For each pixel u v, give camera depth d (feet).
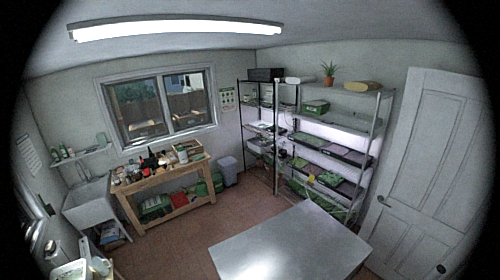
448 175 2.996
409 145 3.634
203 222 8.141
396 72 4.574
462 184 2.766
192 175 9.918
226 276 3.346
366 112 5.806
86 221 5.469
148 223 7.361
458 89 2.455
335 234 4.098
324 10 2.529
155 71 6.985
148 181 6.699
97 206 5.588
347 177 7.268
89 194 6.488
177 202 8.512
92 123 6.174
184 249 6.809
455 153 2.793
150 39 3.841
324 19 3.104
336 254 3.610
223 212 8.700
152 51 5.913
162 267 6.031
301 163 8.657
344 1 2.034
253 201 9.331
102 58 4.979
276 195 9.517
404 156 3.798
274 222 4.612
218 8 2.364
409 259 4.124
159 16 2.231
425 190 3.508
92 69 5.531
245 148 11.569
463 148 2.636
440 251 3.334
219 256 3.775
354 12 2.474
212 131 9.728
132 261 6.151
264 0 2.145
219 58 8.485
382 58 4.763
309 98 7.673
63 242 4.450
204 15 2.597
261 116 11.022
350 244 3.788
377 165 6.013
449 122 2.772
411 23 2.507
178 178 9.453
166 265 6.119
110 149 6.936
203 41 5.350
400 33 3.496
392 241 4.525
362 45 5.114
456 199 2.914
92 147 6.441
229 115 10.013
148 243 7.005
